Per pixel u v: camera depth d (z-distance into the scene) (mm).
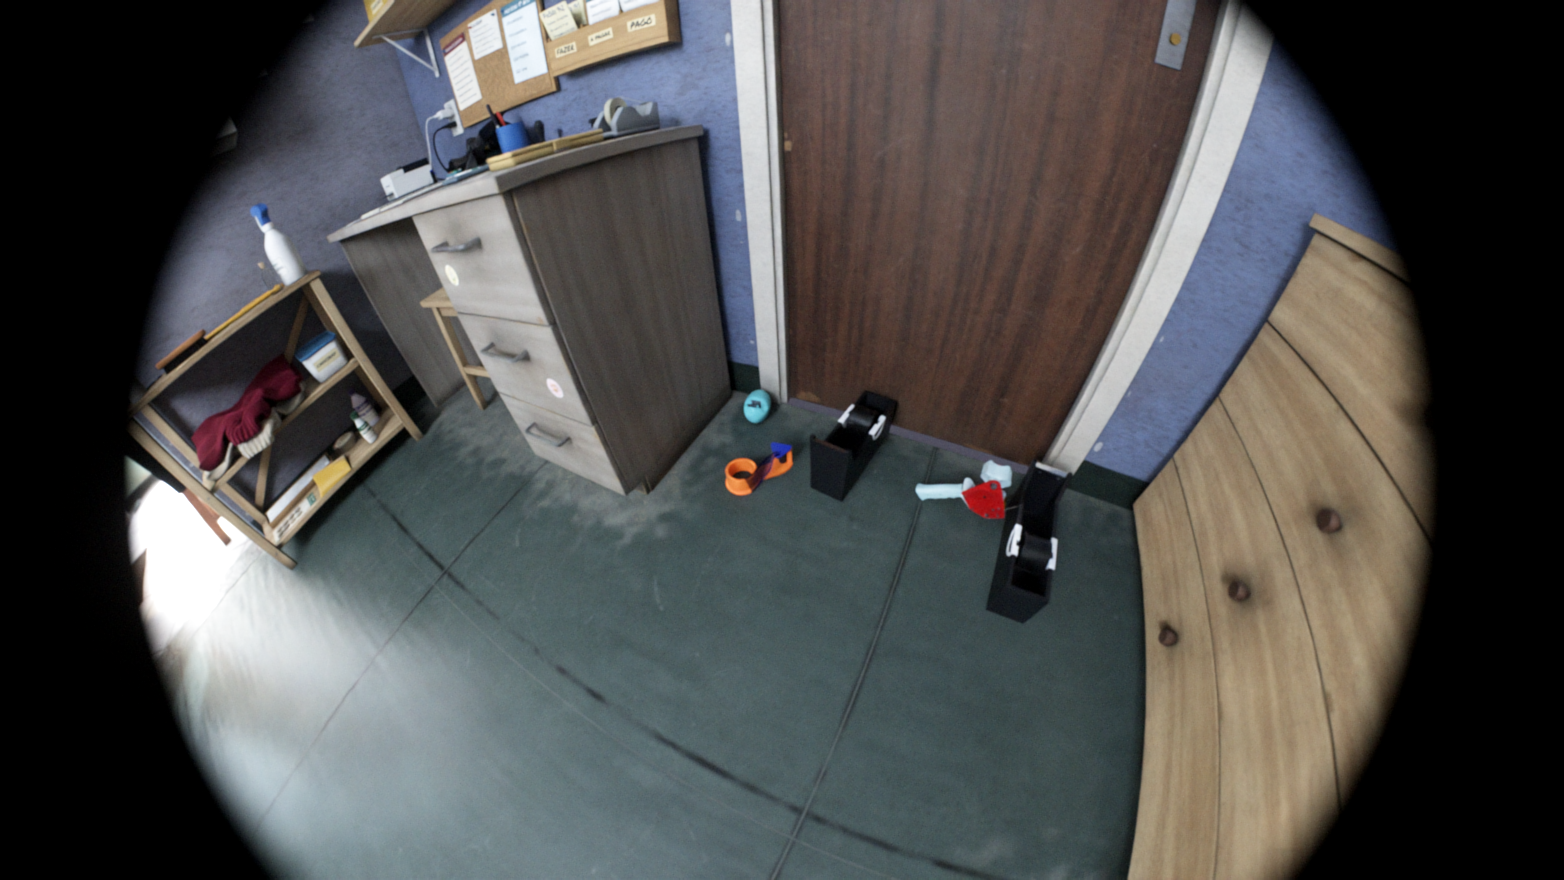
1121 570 784
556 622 767
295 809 405
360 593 783
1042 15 367
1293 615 293
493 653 712
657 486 1013
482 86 751
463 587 814
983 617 749
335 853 376
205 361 583
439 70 750
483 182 405
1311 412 325
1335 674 207
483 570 848
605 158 544
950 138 580
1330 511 258
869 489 984
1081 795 498
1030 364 815
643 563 864
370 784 488
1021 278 701
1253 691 314
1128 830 437
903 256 784
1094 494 925
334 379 865
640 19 531
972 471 1010
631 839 503
